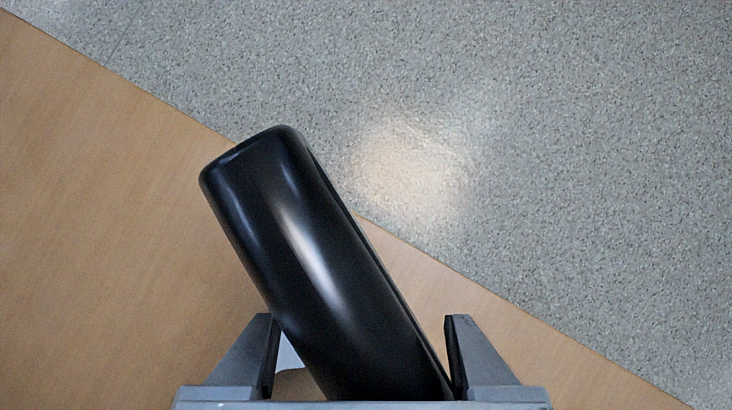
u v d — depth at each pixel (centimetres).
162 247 35.3
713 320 109.4
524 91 110.0
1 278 35.2
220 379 13.6
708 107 110.4
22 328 35.1
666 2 110.7
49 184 35.3
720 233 109.8
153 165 35.4
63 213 35.3
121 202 35.4
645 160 110.0
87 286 35.2
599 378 35.5
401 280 35.5
